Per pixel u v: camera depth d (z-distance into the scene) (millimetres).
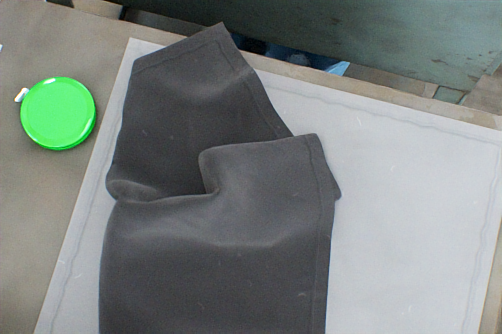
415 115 684
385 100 688
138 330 633
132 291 634
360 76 1390
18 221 665
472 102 1578
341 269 655
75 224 663
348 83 692
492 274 655
